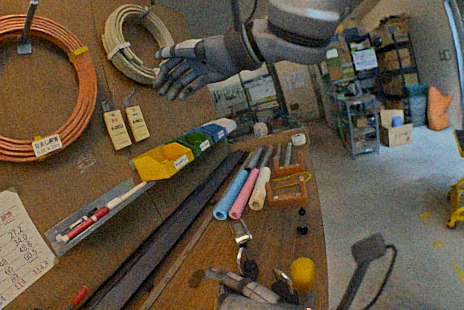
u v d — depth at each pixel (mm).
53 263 230
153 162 497
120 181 482
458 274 300
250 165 819
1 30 135
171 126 760
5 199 173
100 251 355
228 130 951
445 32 1015
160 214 598
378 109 2222
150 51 694
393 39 2003
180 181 743
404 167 1416
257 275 301
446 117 1478
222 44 185
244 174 763
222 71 220
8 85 194
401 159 1567
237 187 665
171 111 777
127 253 429
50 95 304
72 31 350
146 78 584
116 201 369
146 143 612
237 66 199
